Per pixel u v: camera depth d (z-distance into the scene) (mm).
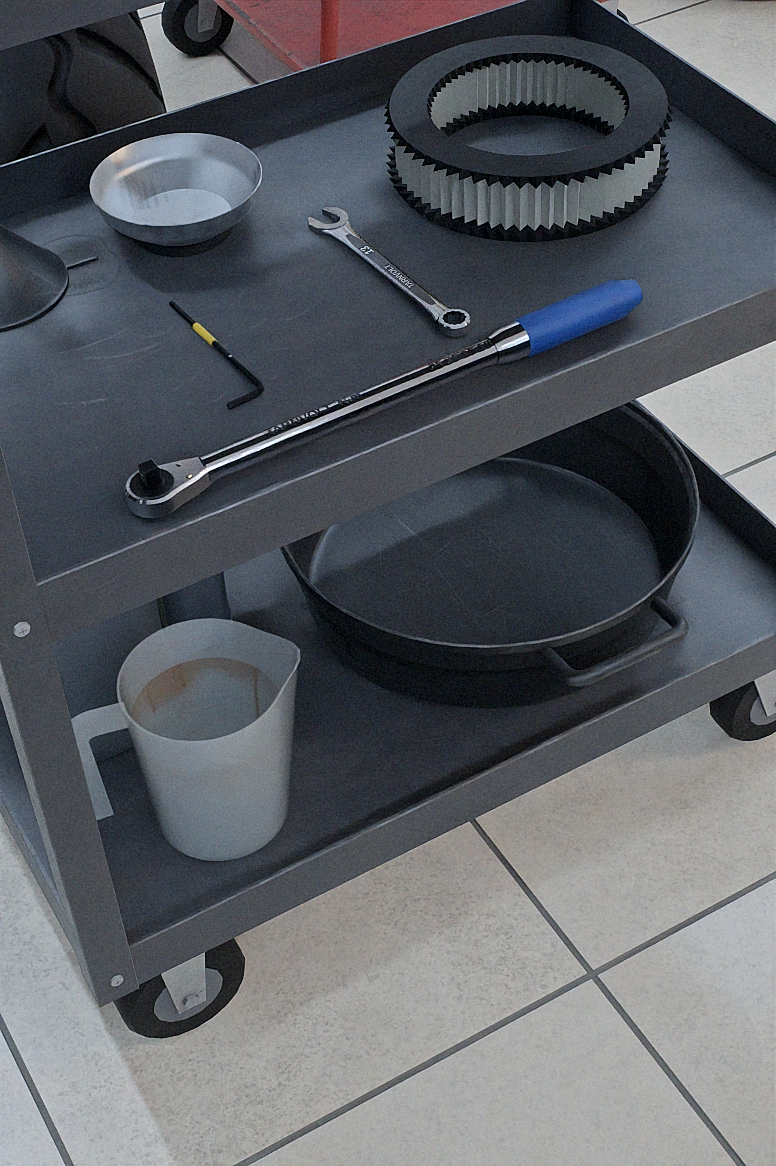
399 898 1418
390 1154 1261
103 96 1384
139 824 1311
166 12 2366
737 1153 1251
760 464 1775
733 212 1245
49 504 1052
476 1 2184
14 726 1016
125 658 1302
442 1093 1294
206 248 1232
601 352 1071
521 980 1359
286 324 1171
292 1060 1318
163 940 1201
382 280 1203
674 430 1817
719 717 1481
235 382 1129
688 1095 1286
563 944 1381
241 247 1238
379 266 1205
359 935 1394
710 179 1276
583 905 1406
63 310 1192
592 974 1362
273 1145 1271
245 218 1264
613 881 1421
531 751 1294
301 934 1397
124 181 1262
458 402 1106
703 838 1448
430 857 1445
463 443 1052
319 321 1172
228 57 2420
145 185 1269
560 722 1365
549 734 1357
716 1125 1267
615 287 1141
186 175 1275
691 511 1403
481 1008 1343
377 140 1333
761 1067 1298
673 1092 1287
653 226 1236
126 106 1399
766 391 1857
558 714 1371
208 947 1234
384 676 1376
